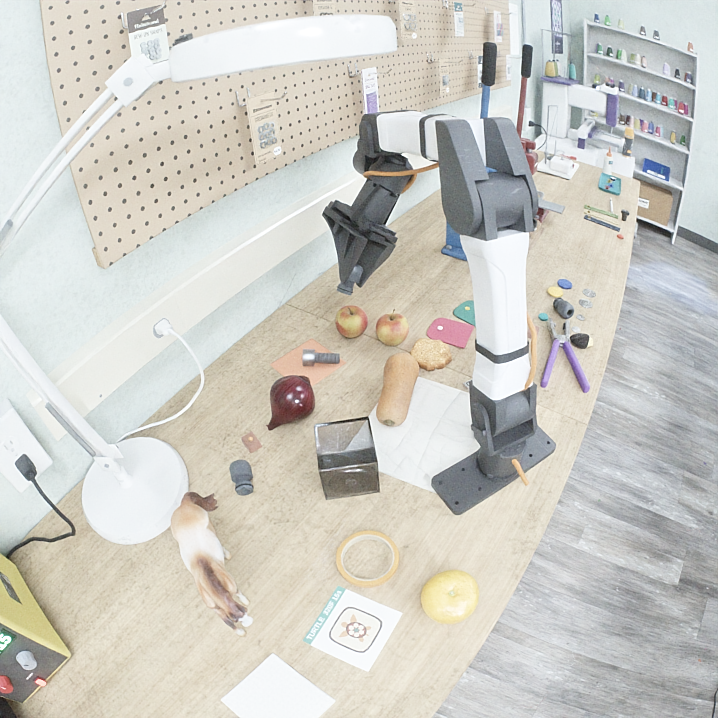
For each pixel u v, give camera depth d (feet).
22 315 1.612
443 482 2.013
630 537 4.223
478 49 4.056
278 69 2.180
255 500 2.053
